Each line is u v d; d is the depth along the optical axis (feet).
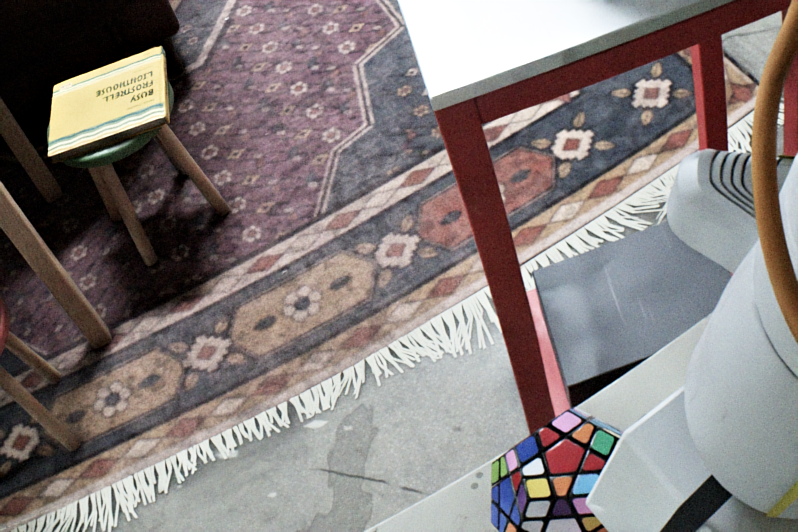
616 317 3.869
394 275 5.886
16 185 8.076
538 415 3.512
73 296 6.144
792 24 0.591
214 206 6.834
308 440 5.255
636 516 0.829
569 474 1.372
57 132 6.485
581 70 2.594
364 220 6.325
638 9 2.535
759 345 0.649
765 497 0.672
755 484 0.674
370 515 4.733
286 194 6.795
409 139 6.698
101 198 7.540
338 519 4.791
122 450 5.683
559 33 2.604
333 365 5.569
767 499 0.671
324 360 5.622
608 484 0.864
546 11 2.691
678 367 1.641
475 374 5.127
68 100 6.709
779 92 0.592
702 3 2.464
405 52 7.384
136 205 7.325
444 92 2.631
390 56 7.421
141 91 6.458
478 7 2.828
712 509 0.725
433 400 5.118
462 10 2.848
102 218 7.364
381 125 6.915
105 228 7.268
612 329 3.835
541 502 1.361
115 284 6.792
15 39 7.548
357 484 4.911
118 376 6.148
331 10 8.145
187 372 5.962
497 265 3.012
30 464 5.849
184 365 6.014
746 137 5.412
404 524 1.657
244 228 6.714
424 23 2.876
